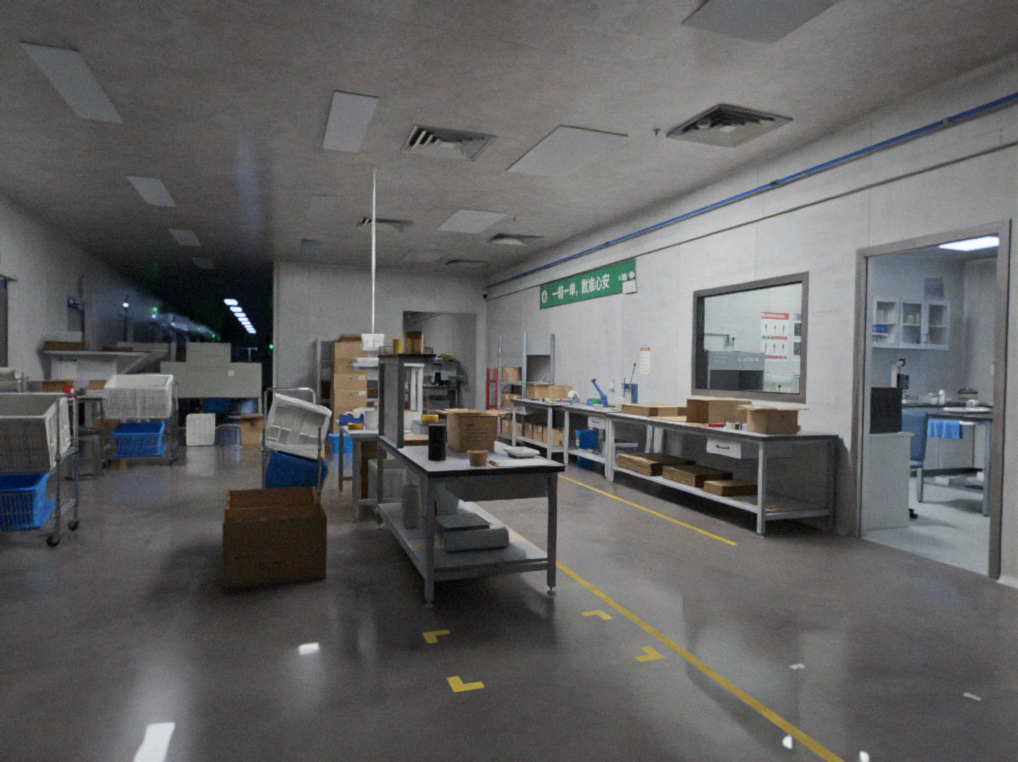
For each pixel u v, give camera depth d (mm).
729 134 5167
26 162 6204
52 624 3048
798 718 2317
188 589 3544
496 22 3561
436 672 2625
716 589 3668
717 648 2890
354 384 11107
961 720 2319
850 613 3332
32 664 2644
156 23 3623
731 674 2645
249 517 3914
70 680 2516
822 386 5171
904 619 3262
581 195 7101
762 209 5748
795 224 5450
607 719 2292
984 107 3918
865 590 3687
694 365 6744
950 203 4198
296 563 3695
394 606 3338
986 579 3916
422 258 11328
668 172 6227
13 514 4267
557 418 10015
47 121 5132
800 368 5384
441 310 13109
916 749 2137
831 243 5096
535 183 6664
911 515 5517
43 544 4371
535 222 8454
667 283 7225
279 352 12074
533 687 2514
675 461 6455
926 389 8490
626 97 4520
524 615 3242
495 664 2703
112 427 8033
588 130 5132
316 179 6634
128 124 5172
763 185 5691
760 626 3146
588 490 6586
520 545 3821
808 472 5302
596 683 2553
